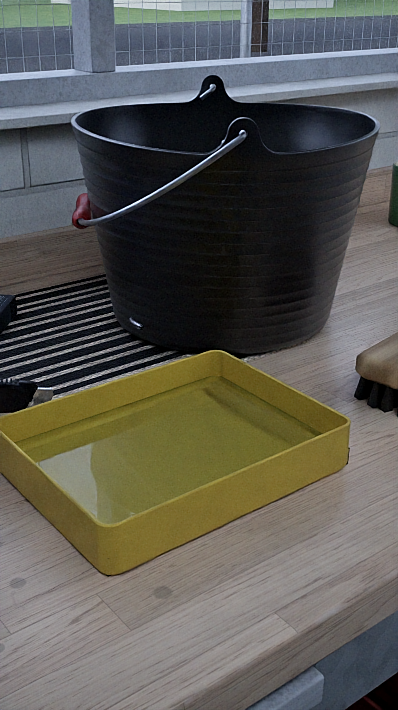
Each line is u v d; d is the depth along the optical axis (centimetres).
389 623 67.0
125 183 79.3
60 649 49.8
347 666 65.1
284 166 75.2
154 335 87.8
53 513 59.5
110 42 114.6
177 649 49.9
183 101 113.6
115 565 55.1
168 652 49.7
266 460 61.1
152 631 51.3
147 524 55.5
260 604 53.5
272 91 123.5
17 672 48.2
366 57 144.8
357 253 120.9
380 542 59.5
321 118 99.0
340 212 82.9
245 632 51.3
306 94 127.0
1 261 105.3
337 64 141.1
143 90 119.3
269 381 73.9
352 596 54.4
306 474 64.8
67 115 103.4
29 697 46.5
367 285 108.6
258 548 58.8
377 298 104.2
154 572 56.3
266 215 77.7
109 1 112.4
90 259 113.6
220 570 56.6
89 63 114.4
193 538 59.1
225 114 104.2
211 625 51.8
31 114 101.8
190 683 47.5
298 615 52.7
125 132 99.6
